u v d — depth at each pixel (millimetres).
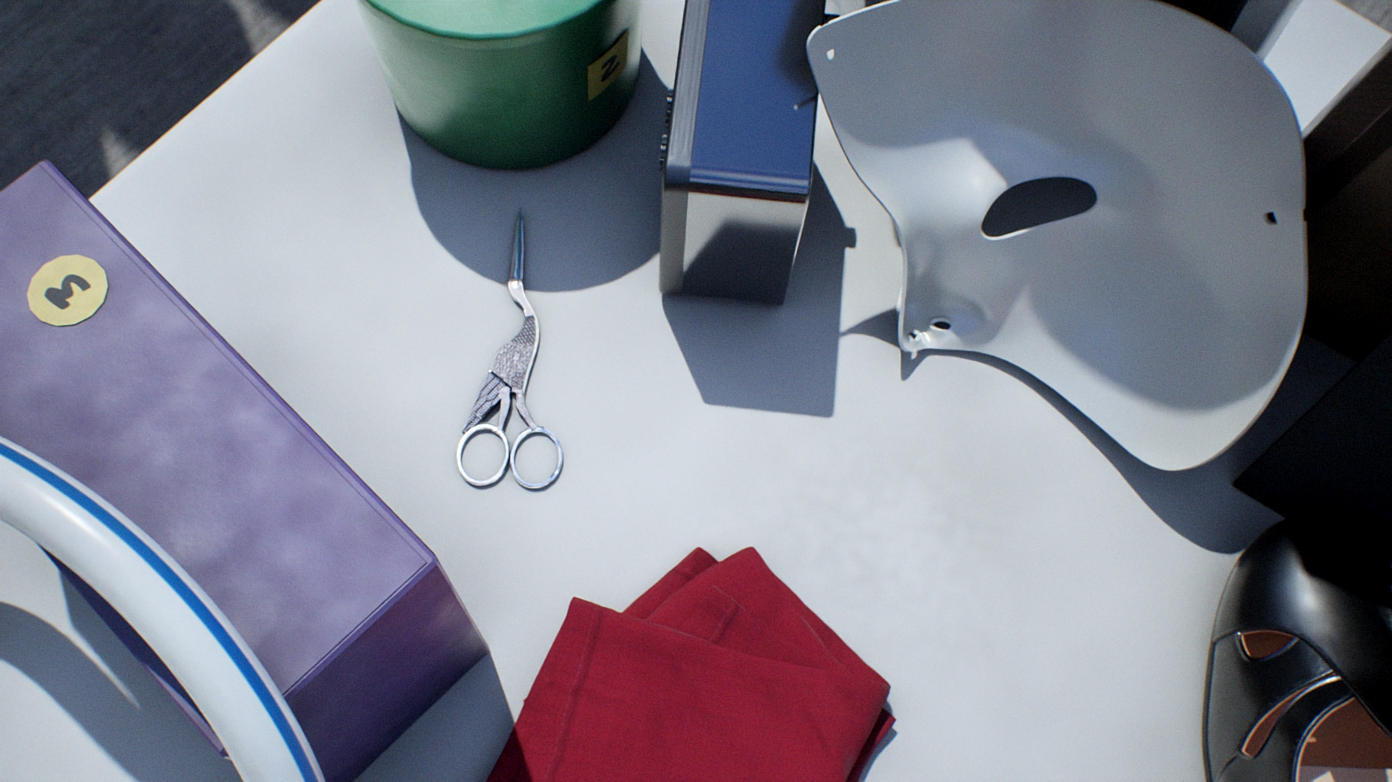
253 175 502
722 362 472
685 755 404
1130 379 444
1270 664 403
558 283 484
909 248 445
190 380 340
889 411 465
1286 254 385
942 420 464
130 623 292
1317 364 471
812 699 408
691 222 423
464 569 445
